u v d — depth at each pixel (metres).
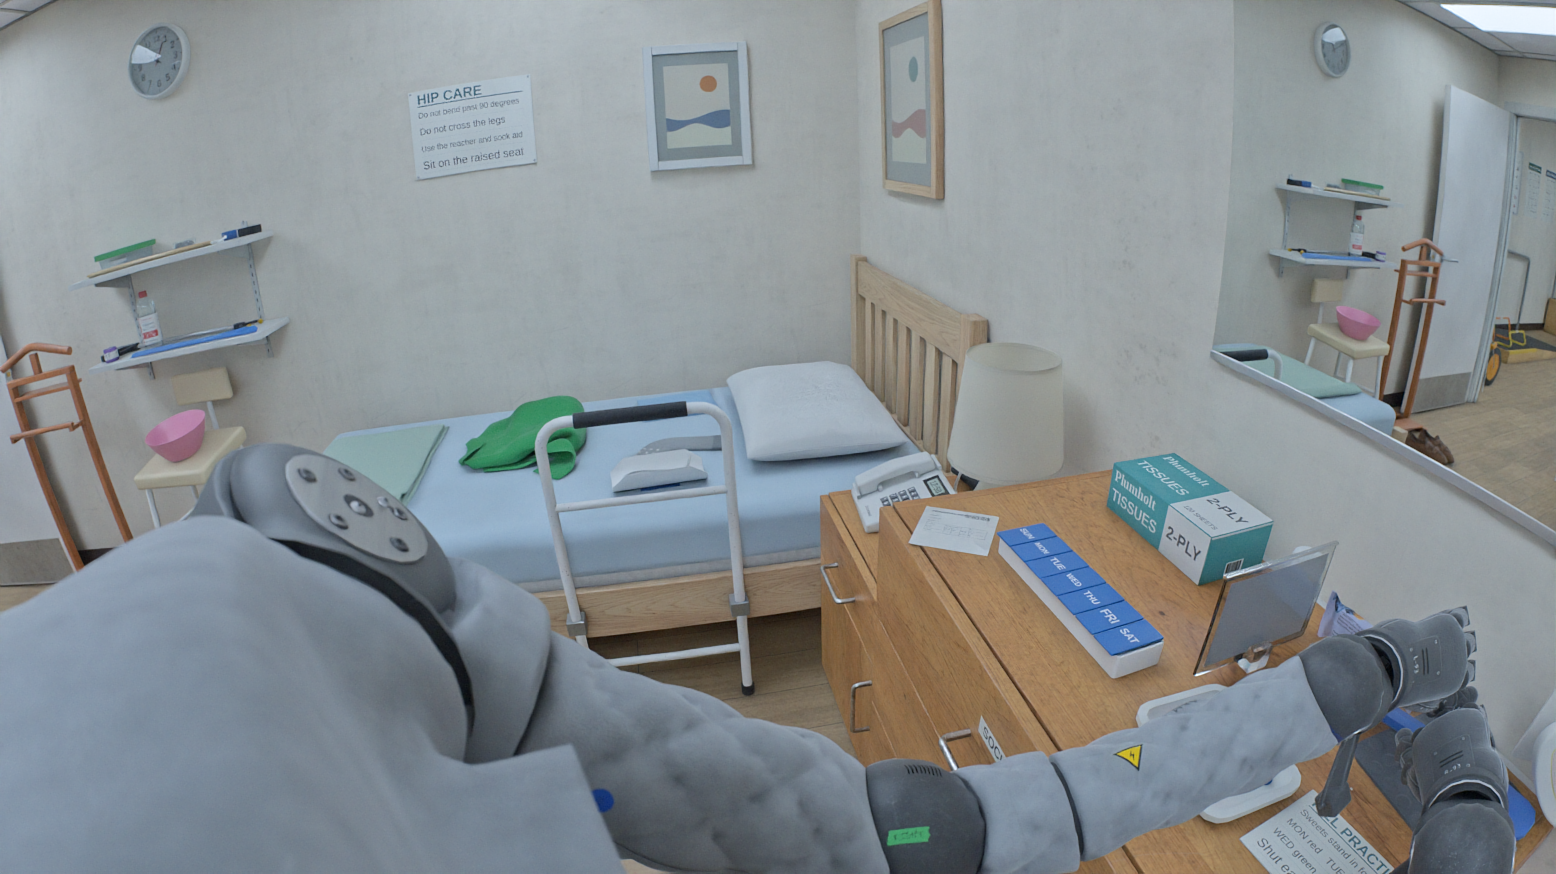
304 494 0.203
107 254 1.756
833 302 2.559
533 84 2.064
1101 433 1.206
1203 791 0.335
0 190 1.621
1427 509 0.559
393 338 2.287
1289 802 0.466
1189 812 0.338
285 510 0.190
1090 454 1.249
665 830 0.258
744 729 0.300
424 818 0.136
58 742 0.060
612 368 2.497
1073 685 0.644
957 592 0.802
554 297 2.357
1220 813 0.460
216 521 0.143
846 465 1.874
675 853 0.260
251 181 1.952
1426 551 0.560
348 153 2.008
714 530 1.697
